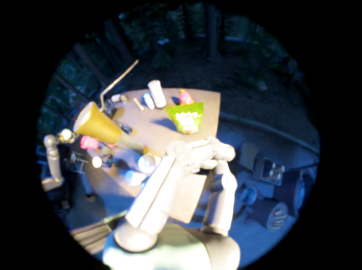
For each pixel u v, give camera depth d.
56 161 0.191
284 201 0.483
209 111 0.461
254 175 0.924
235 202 0.908
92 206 1.216
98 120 0.158
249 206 0.776
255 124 1.174
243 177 1.022
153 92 0.418
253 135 1.219
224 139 1.316
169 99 0.563
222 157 0.068
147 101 0.500
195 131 0.401
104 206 1.195
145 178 0.363
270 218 0.380
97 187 1.408
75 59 1.798
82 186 1.507
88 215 1.109
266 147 1.076
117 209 1.147
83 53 1.332
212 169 0.085
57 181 0.197
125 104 0.677
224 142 1.297
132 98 0.689
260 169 0.839
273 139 1.080
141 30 1.040
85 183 1.524
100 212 1.138
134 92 0.731
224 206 0.051
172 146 0.051
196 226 0.879
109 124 0.199
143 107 0.589
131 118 0.571
